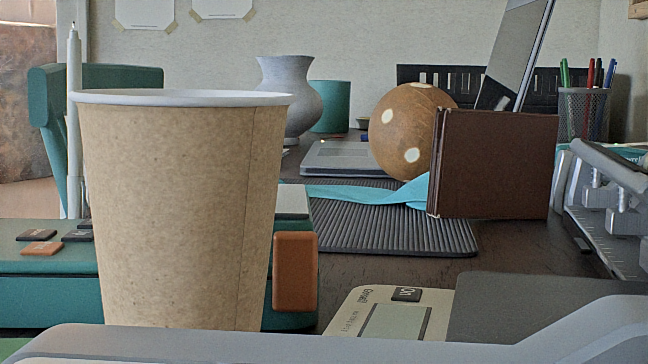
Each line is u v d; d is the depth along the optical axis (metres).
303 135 1.528
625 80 1.481
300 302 0.399
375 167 0.971
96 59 1.803
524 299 0.358
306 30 1.753
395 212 0.727
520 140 0.709
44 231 0.456
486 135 0.698
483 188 0.705
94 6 1.789
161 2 1.773
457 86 1.448
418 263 0.559
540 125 0.714
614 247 0.540
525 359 0.185
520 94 0.952
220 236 0.321
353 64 1.753
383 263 0.557
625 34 1.492
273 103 0.322
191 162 0.310
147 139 0.308
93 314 0.402
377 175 0.968
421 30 1.731
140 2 1.777
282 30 1.758
